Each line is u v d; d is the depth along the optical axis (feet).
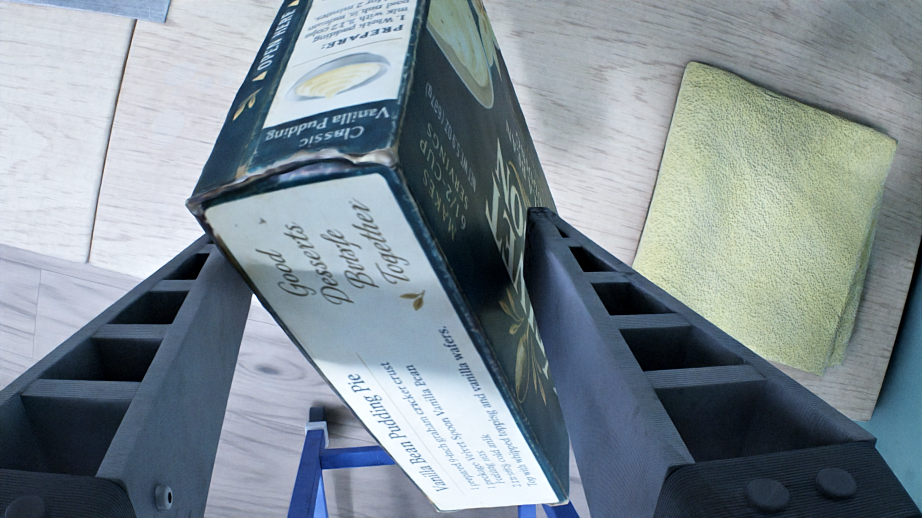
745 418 0.276
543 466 0.500
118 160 1.221
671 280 1.253
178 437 0.274
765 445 0.271
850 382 1.396
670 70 1.272
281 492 4.451
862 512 0.193
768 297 1.303
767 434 0.269
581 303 0.330
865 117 1.315
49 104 1.194
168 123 1.219
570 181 1.288
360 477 4.474
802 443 0.250
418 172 0.330
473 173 0.410
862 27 1.287
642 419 0.246
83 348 0.289
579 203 1.295
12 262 4.111
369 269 0.363
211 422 0.330
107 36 1.186
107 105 1.205
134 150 1.221
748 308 1.300
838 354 1.345
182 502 0.271
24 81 1.183
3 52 1.171
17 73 1.180
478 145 0.431
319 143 0.324
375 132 0.318
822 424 0.240
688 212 1.239
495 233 0.435
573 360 0.343
